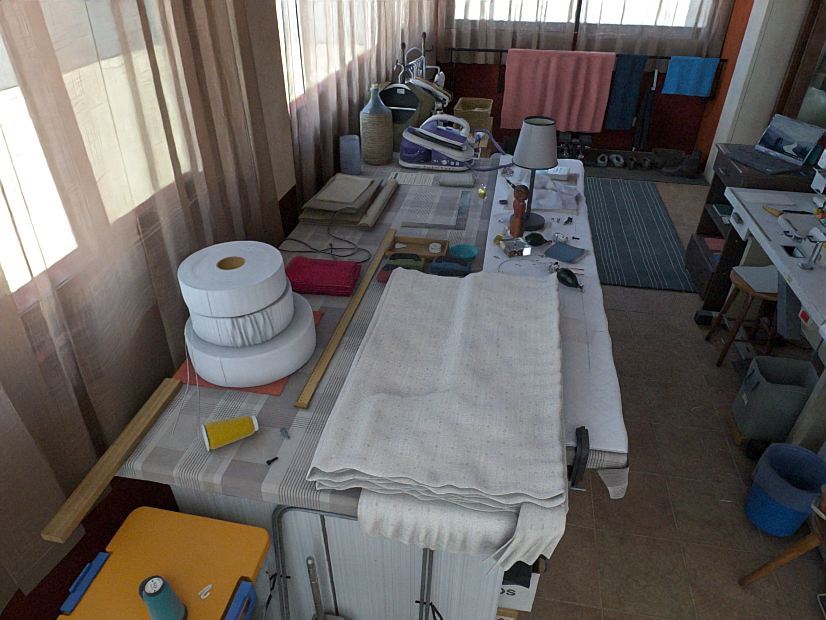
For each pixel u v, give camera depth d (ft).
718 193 10.899
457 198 7.910
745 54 14.313
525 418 3.996
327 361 4.871
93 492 3.661
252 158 6.163
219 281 4.348
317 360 4.917
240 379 4.536
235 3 5.373
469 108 16.311
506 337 4.829
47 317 3.499
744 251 9.468
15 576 3.446
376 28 10.611
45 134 3.327
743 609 5.889
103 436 4.241
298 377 4.728
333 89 8.865
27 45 3.142
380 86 9.433
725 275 10.170
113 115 3.952
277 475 3.869
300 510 4.181
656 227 13.626
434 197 7.940
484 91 18.368
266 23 6.312
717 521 6.799
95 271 3.910
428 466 3.636
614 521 6.813
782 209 8.440
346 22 8.790
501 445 3.778
